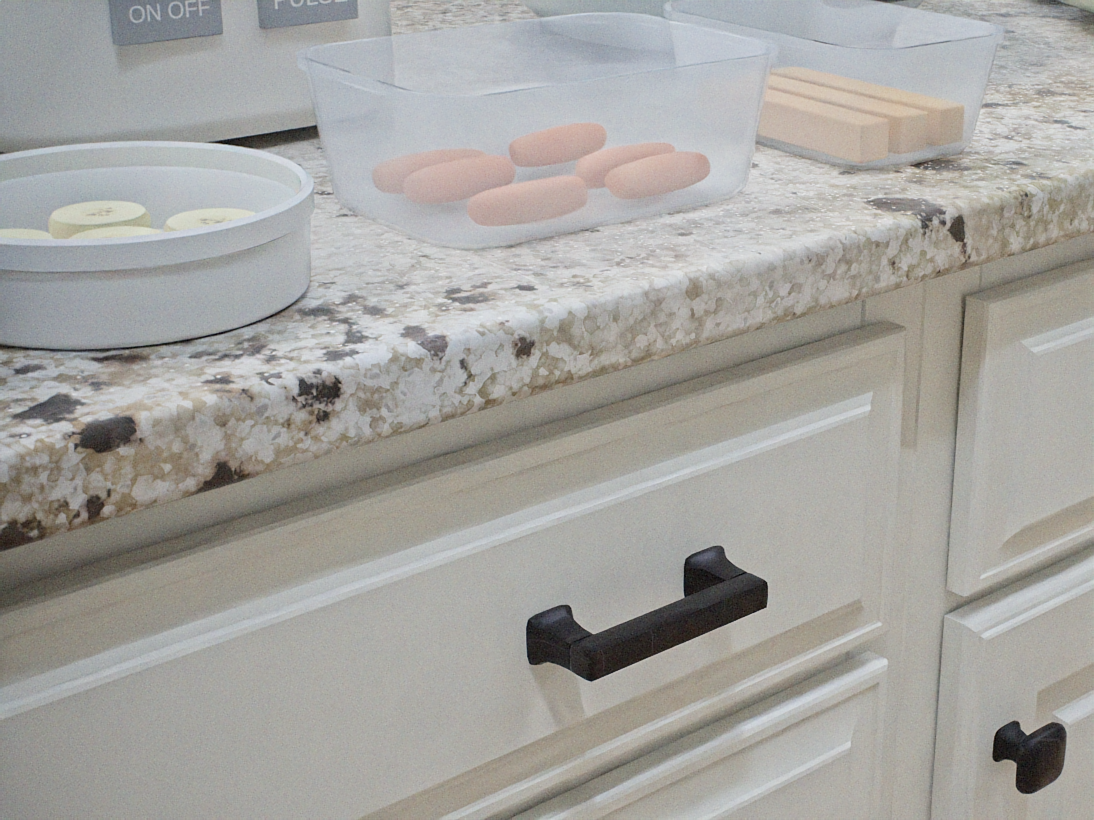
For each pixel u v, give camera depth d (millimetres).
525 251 695
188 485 555
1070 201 820
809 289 719
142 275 580
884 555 836
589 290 654
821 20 998
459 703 676
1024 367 862
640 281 665
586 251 697
